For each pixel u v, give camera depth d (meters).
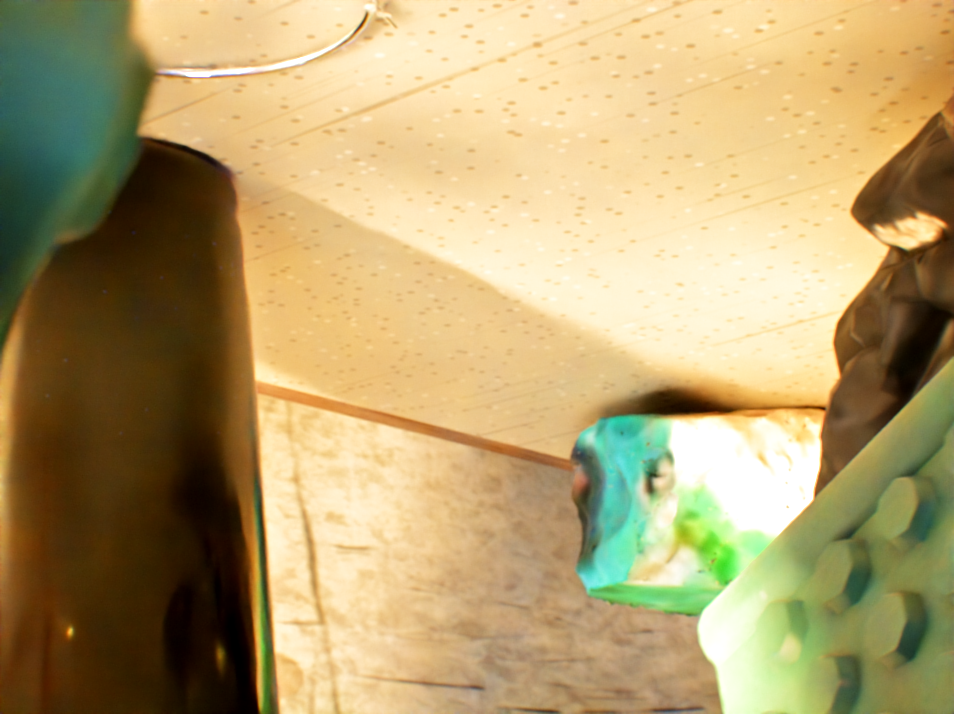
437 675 0.674
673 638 0.751
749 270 0.533
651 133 0.455
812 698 0.096
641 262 0.527
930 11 0.404
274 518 0.642
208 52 0.418
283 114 0.445
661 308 0.558
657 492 0.608
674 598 0.637
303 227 0.504
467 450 0.701
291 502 0.647
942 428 0.094
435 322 0.568
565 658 0.713
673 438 0.604
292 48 0.417
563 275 0.535
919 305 0.427
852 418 0.452
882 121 0.450
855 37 0.414
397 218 0.499
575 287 0.543
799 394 0.630
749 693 0.101
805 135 0.457
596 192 0.485
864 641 0.094
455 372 0.608
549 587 0.714
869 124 0.452
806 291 0.547
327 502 0.657
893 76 0.430
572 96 0.438
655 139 0.458
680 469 0.602
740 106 0.443
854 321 0.445
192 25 0.407
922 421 0.095
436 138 0.457
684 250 0.520
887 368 0.442
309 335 0.577
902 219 0.411
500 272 0.533
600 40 0.414
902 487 0.094
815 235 0.511
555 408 0.641
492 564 0.699
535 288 0.544
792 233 0.510
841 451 0.460
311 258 0.523
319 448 0.659
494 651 0.692
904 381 0.443
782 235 0.511
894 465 0.096
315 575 0.648
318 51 0.415
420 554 0.678
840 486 0.098
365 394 0.627
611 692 0.725
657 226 0.505
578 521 0.729
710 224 0.504
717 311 0.561
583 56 0.421
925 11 0.404
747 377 0.614
